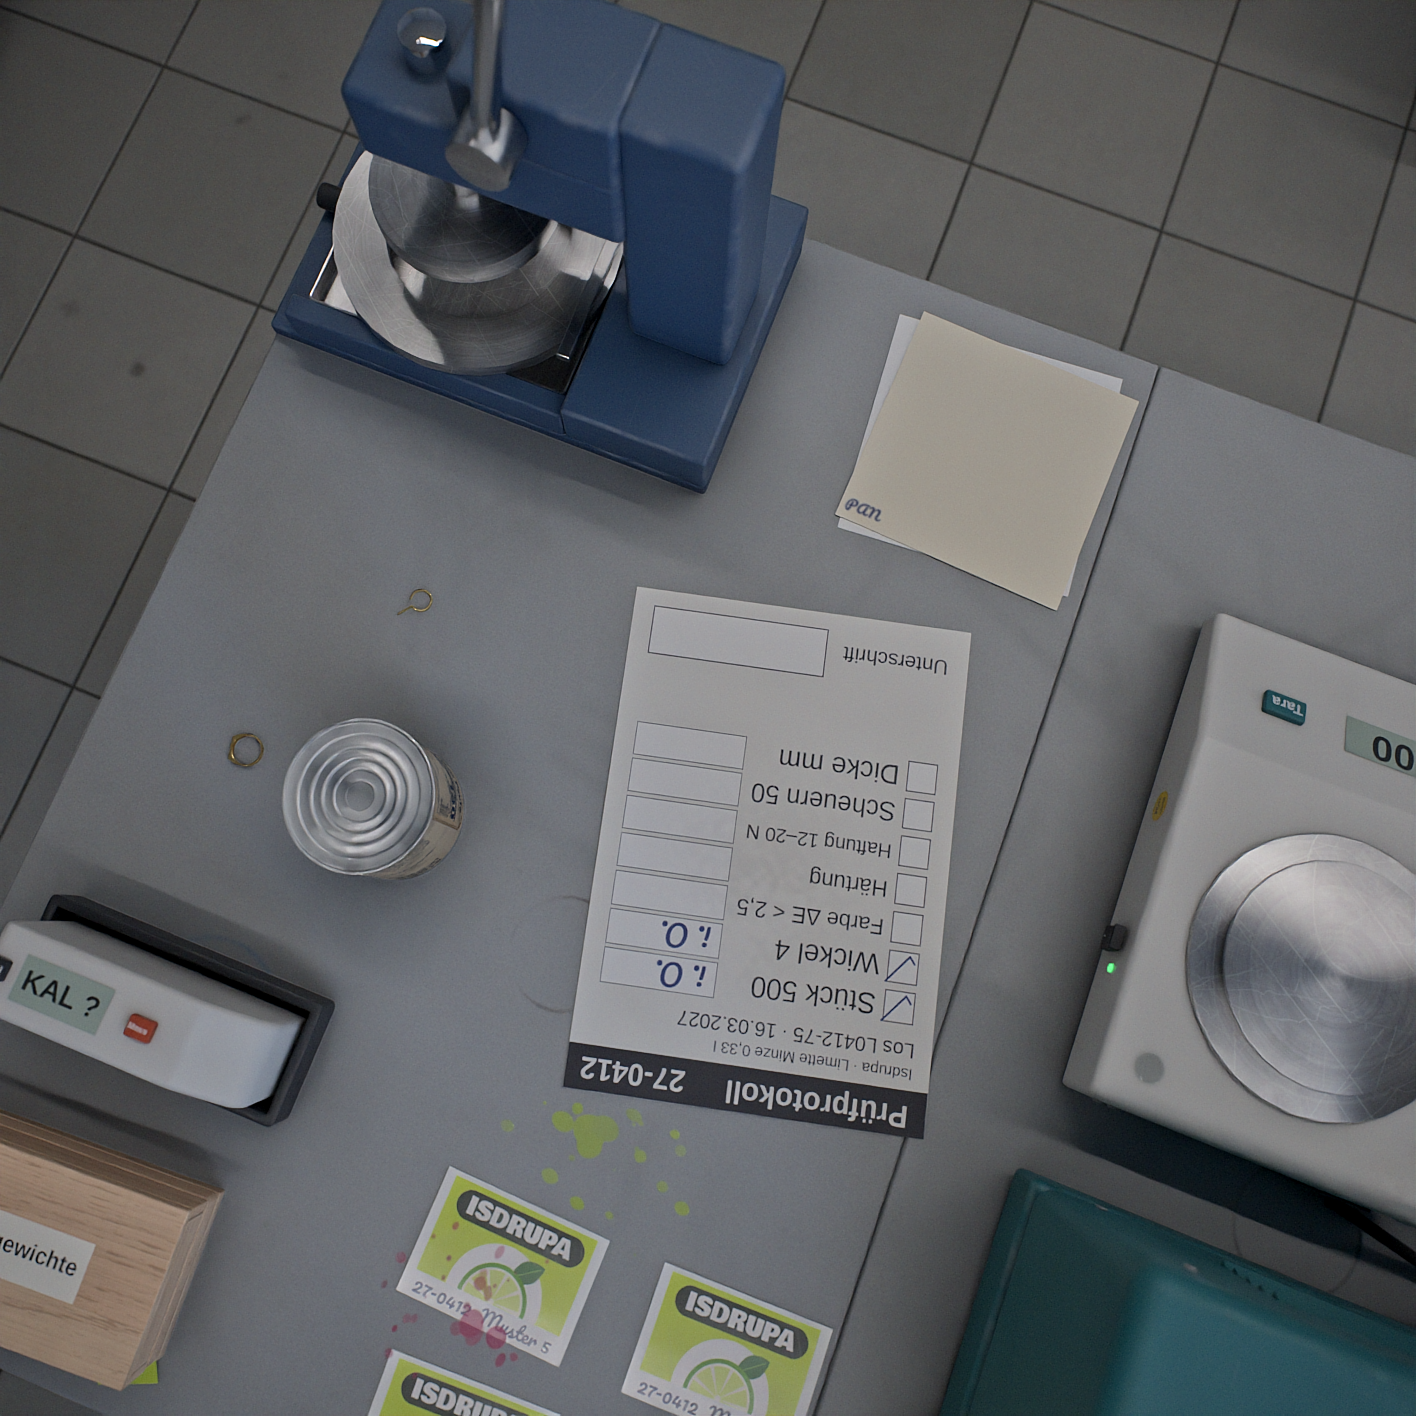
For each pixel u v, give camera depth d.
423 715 0.719
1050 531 0.742
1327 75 1.803
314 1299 0.658
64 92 1.781
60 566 1.645
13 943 0.611
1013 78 1.798
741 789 0.711
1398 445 1.693
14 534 1.653
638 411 0.703
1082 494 0.746
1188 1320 0.473
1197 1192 0.672
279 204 1.749
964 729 0.720
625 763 0.713
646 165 0.543
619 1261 0.662
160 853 0.702
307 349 0.762
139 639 0.726
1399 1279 0.664
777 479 0.748
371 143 0.607
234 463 0.747
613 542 0.740
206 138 1.768
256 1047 0.616
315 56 1.795
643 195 0.567
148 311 1.716
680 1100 0.678
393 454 0.749
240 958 0.691
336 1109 0.676
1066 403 0.757
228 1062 0.610
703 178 0.536
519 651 0.726
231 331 1.712
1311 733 0.669
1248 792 0.653
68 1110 0.675
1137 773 0.715
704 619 0.730
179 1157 0.671
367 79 0.573
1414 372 1.714
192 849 0.703
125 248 1.734
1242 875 0.641
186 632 0.727
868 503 0.744
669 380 0.706
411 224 0.669
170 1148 0.672
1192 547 0.742
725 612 0.731
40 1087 0.677
